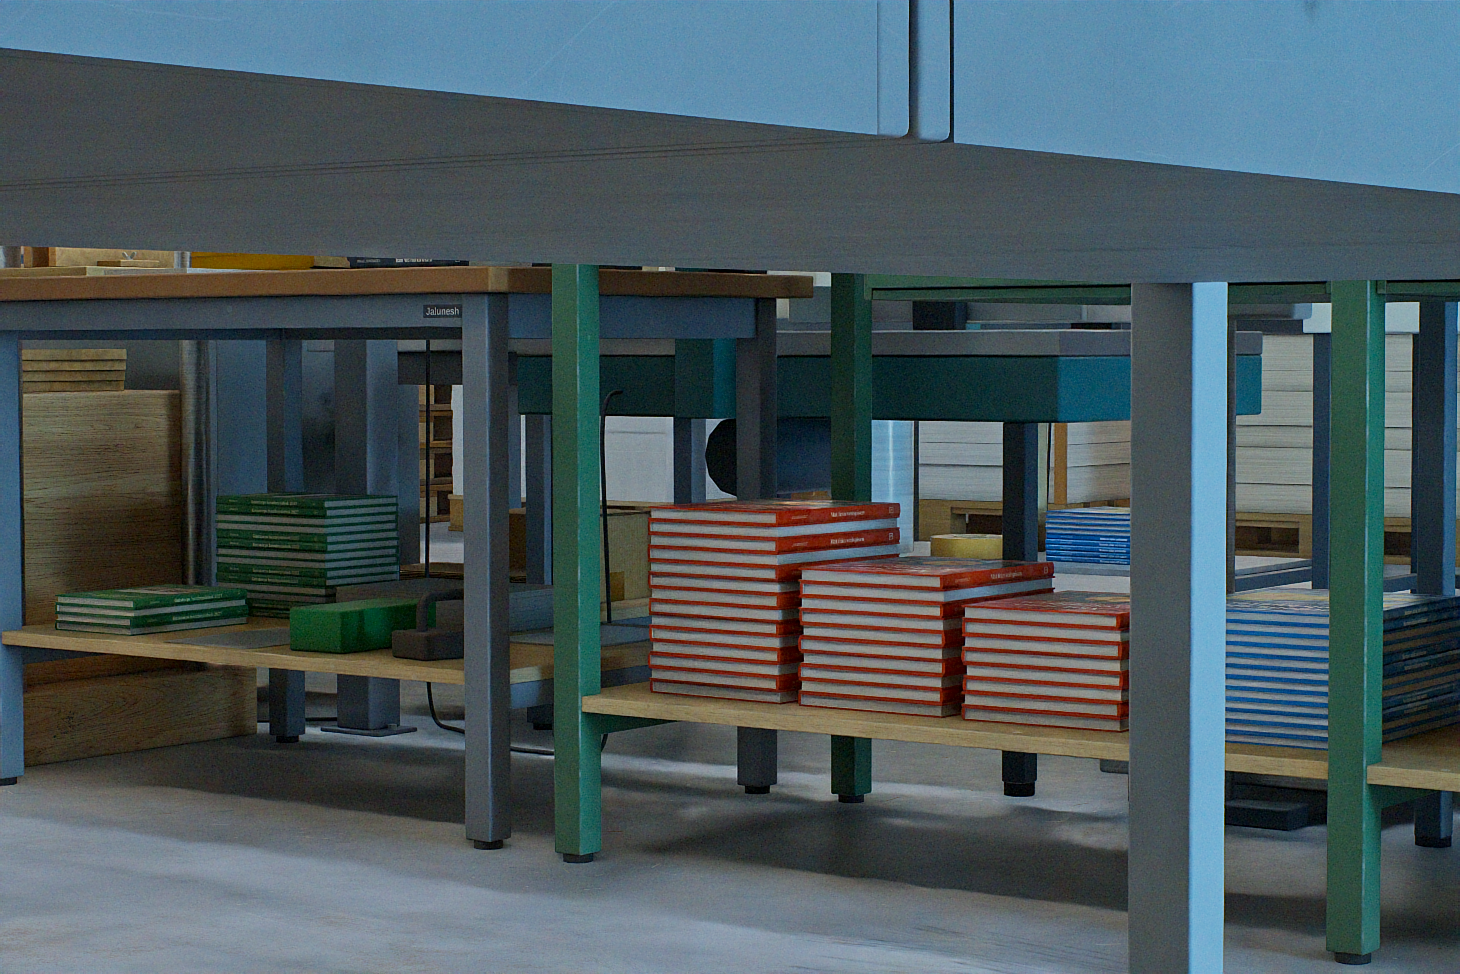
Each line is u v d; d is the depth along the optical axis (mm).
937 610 3646
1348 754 3231
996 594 3740
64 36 388
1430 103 736
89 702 4895
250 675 5187
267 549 4788
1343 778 3235
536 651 4257
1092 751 3425
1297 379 9399
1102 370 4484
